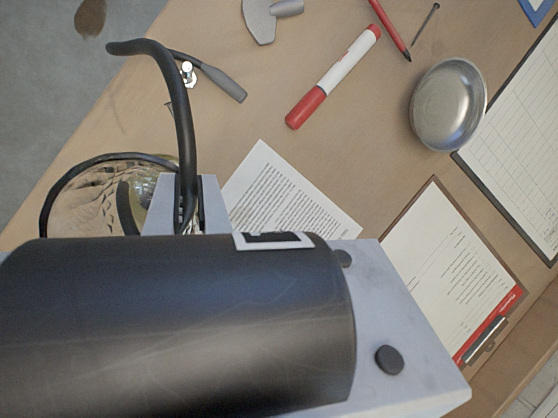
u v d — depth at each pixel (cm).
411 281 43.7
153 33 27.6
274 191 34.8
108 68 101.6
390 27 31.9
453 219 42.8
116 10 98.0
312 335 5.2
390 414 5.8
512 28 37.7
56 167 28.3
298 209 36.2
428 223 41.7
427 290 45.1
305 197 36.0
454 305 47.5
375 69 34.3
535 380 49.2
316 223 37.4
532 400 48.2
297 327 5.1
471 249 45.3
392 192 39.3
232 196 33.6
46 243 5.3
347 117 34.9
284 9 28.8
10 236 28.8
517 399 49.6
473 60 37.4
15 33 92.7
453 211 42.4
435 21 34.7
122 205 17.3
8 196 103.4
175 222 11.7
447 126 37.8
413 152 38.5
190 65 24.2
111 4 97.3
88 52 98.9
